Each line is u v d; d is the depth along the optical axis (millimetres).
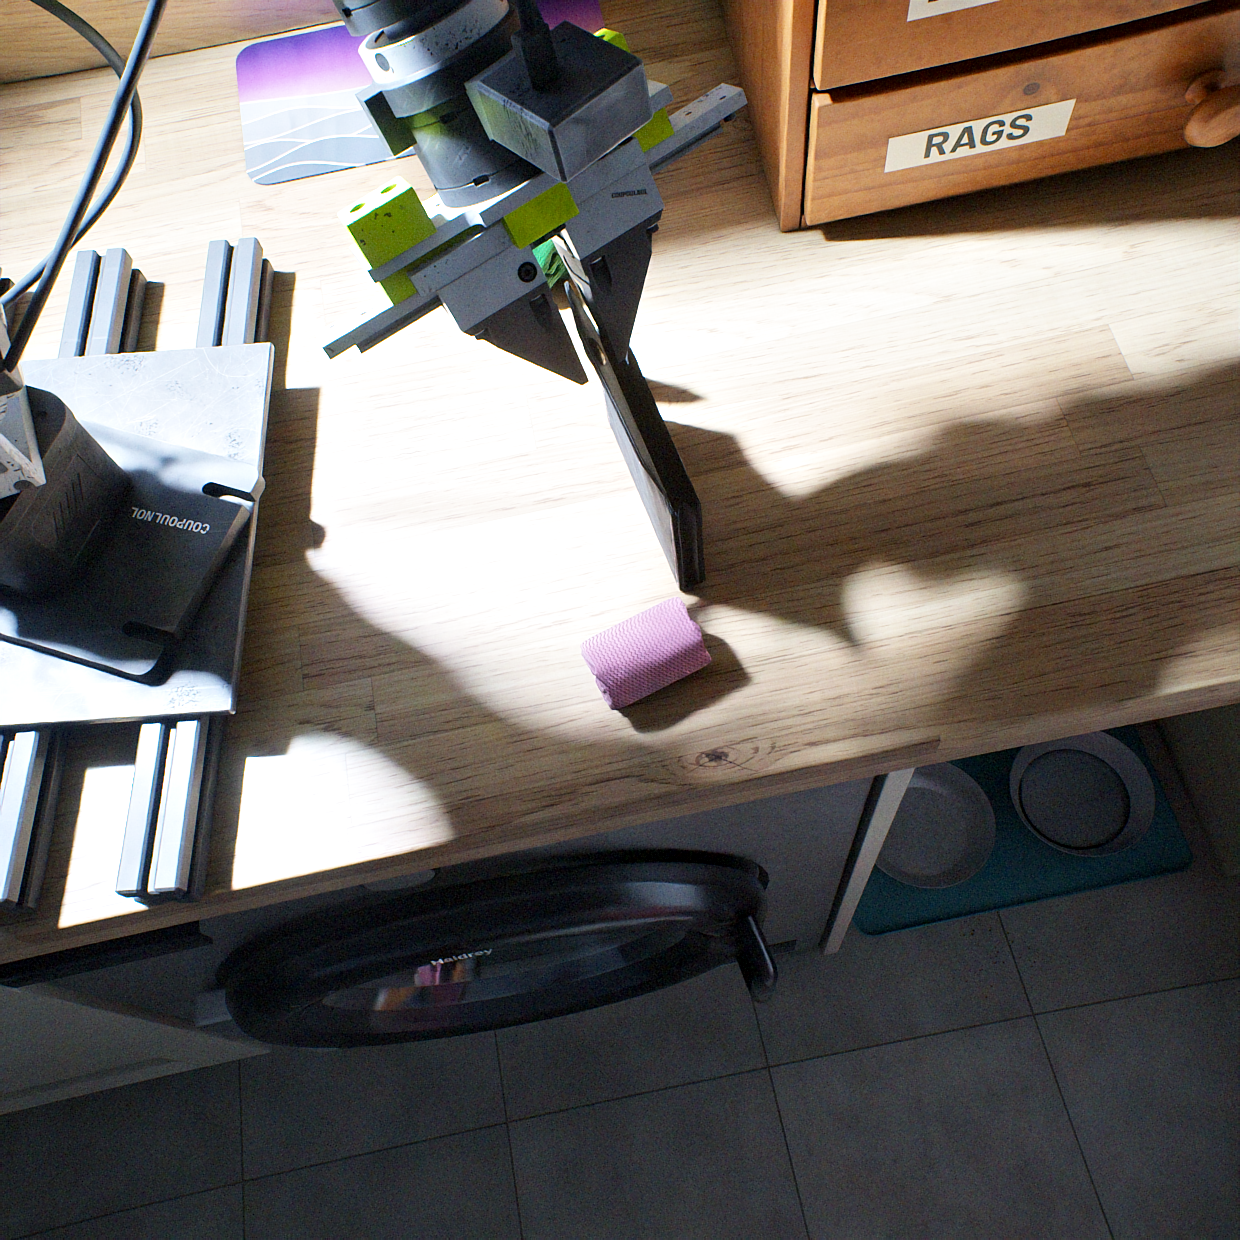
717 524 646
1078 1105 1321
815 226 725
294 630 645
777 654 610
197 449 657
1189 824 1435
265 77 825
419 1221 1340
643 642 581
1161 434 641
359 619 644
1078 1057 1341
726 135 763
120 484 630
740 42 751
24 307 761
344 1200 1357
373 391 708
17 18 808
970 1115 1327
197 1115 1412
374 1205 1352
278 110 811
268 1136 1394
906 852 1443
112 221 785
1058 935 1396
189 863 574
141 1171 1394
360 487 680
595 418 684
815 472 653
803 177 699
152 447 648
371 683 627
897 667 600
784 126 656
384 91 449
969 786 1437
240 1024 932
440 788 598
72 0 803
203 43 841
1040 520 627
